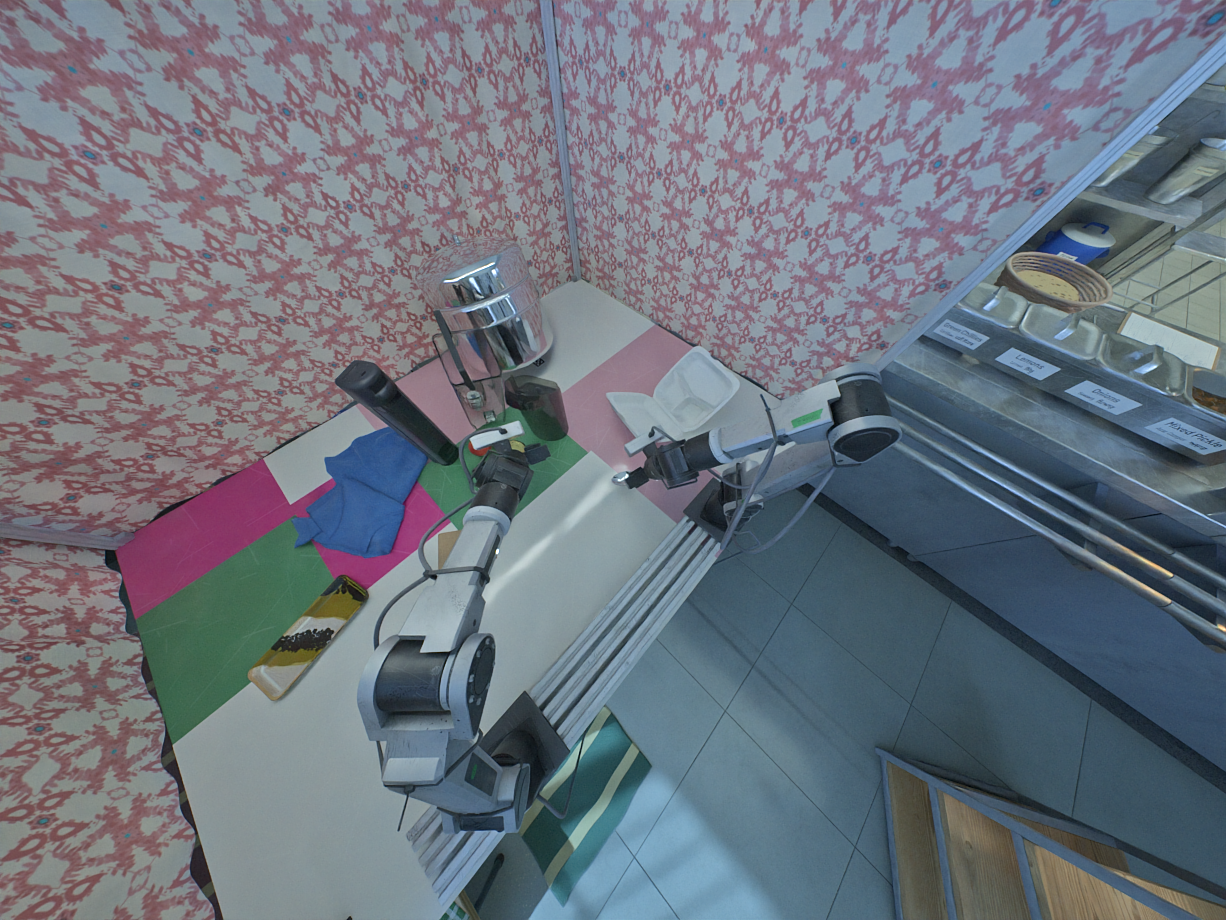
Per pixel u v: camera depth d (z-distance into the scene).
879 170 0.488
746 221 0.665
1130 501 0.769
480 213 0.819
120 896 0.401
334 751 0.527
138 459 0.640
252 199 0.539
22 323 0.460
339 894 0.453
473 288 0.671
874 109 0.454
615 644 0.582
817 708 1.184
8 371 0.474
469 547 0.336
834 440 0.326
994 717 1.179
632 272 0.992
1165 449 0.710
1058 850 0.660
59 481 0.586
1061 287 0.910
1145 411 0.686
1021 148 0.398
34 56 0.364
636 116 0.685
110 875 0.401
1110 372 0.687
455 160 0.714
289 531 0.705
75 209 0.438
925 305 0.563
